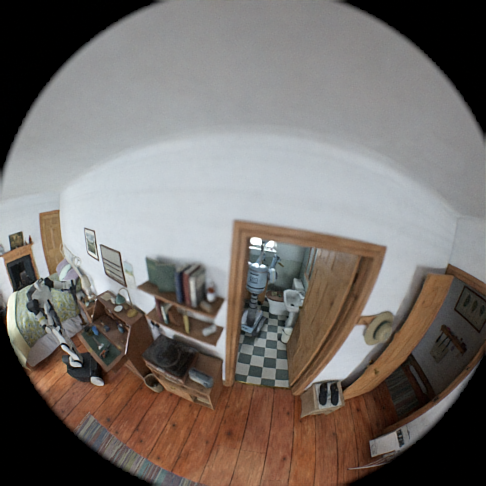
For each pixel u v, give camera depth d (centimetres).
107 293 120.9
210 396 78.5
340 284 102.7
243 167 73.8
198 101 38.4
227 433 64.1
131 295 119.2
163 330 121.4
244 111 47.0
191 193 82.0
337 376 102.1
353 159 60.6
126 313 107.2
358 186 64.6
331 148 61.0
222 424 75.5
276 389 130.5
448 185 25.0
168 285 87.7
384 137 34.3
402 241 64.4
